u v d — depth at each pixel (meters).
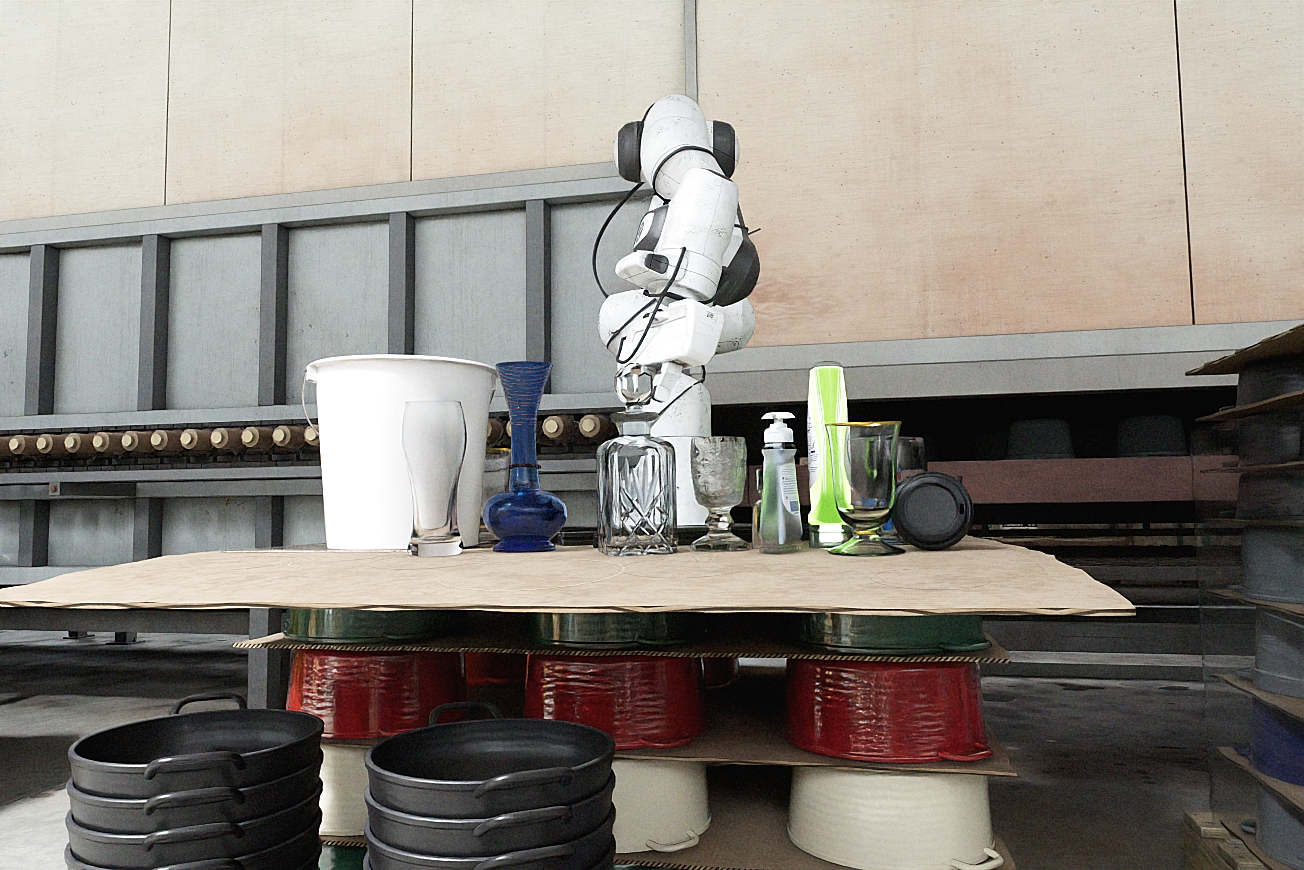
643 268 1.144
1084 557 3.180
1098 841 2.007
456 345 2.914
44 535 3.187
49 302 3.234
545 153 2.858
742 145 2.628
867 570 0.941
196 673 4.247
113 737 1.079
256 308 3.086
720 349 1.492
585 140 2.830
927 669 1.173
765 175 2.607
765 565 0.994
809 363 2.533
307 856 1.033
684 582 0.905
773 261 2.584
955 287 2.469
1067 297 2.404
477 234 2.926
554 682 1.271
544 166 2.855
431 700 1.366
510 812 0.859
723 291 1.295
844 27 2.587
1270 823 1.534
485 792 0.832
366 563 1.098
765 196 2.602
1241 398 1.627
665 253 1.157
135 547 3.049
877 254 2.521
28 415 3.187
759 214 2.602
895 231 2.515
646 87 2.799
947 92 2.511
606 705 1.242
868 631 1.175
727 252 1.278
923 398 2.481
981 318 2.448
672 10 2.798
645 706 1.250
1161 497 2.646
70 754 0.964
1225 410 1.622
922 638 1.167
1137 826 2.097
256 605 0.876
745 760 1.178
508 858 0.814
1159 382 2.326
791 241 2.576
